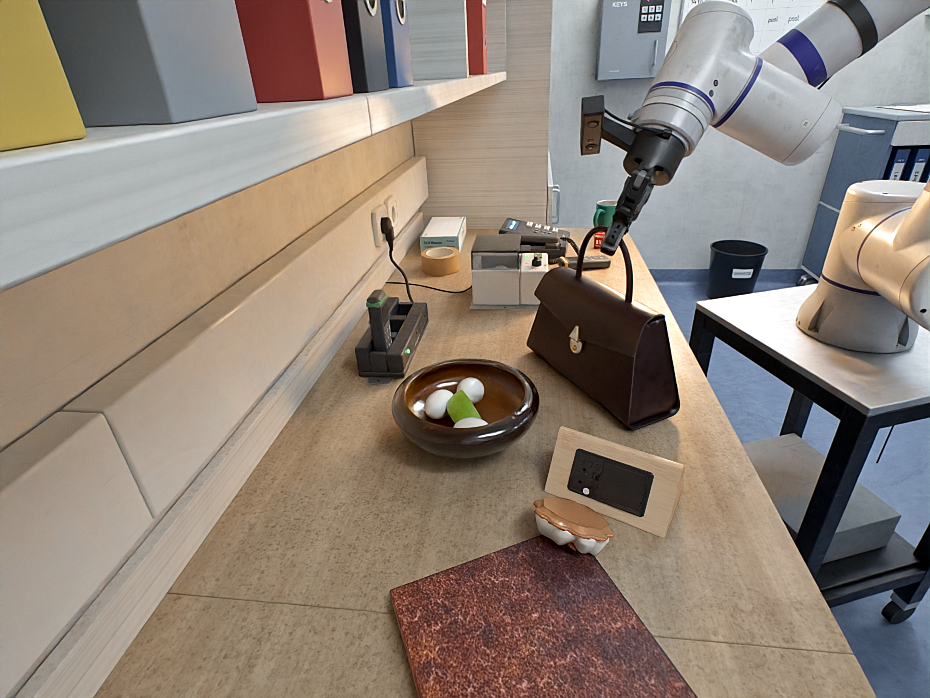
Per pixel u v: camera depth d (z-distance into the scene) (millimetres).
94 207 111
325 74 252
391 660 474
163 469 500
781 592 517
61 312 441
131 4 135
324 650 485
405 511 634
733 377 2220
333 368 952
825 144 2703
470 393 756
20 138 104
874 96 2575
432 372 807
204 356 559
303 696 450
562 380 882
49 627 384
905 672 1142
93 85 147
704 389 839
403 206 1383
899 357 941
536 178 1678
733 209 2914
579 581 517
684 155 736
